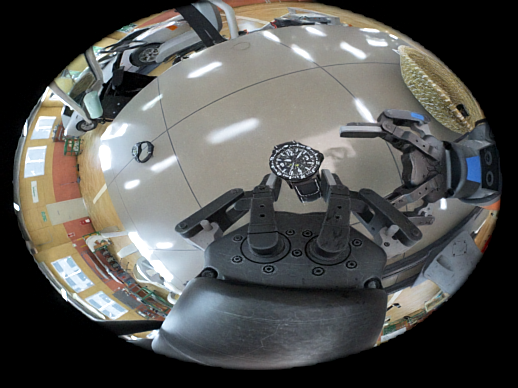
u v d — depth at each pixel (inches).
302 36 6.35
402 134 3.02
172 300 63.51
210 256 2.12
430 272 4.36
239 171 11.34
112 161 17.60
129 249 53.58
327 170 4.80
